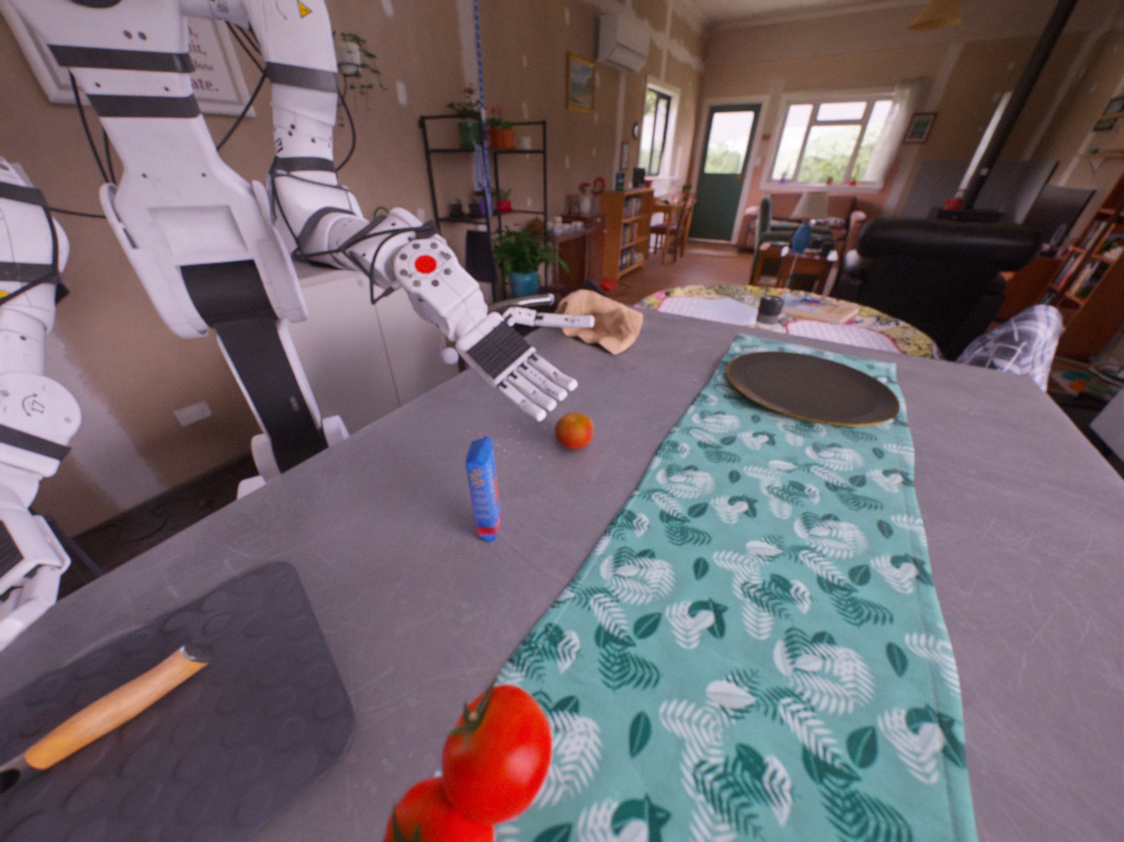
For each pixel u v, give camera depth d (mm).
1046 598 372
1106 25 4189
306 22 588
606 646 333
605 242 4358
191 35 1442
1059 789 259
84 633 342
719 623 350
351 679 313
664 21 4543
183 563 401
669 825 244
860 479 508
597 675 315
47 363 1376
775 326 1401
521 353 550
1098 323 2809
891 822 246
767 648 333
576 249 3849
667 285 4644
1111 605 366
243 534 432
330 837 240
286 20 578
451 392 695
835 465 531
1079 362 2916
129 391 1574
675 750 275
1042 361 993
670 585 381
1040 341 961
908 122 5289
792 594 374
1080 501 478
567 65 3292
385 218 570
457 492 487
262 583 378
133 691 281
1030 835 242
